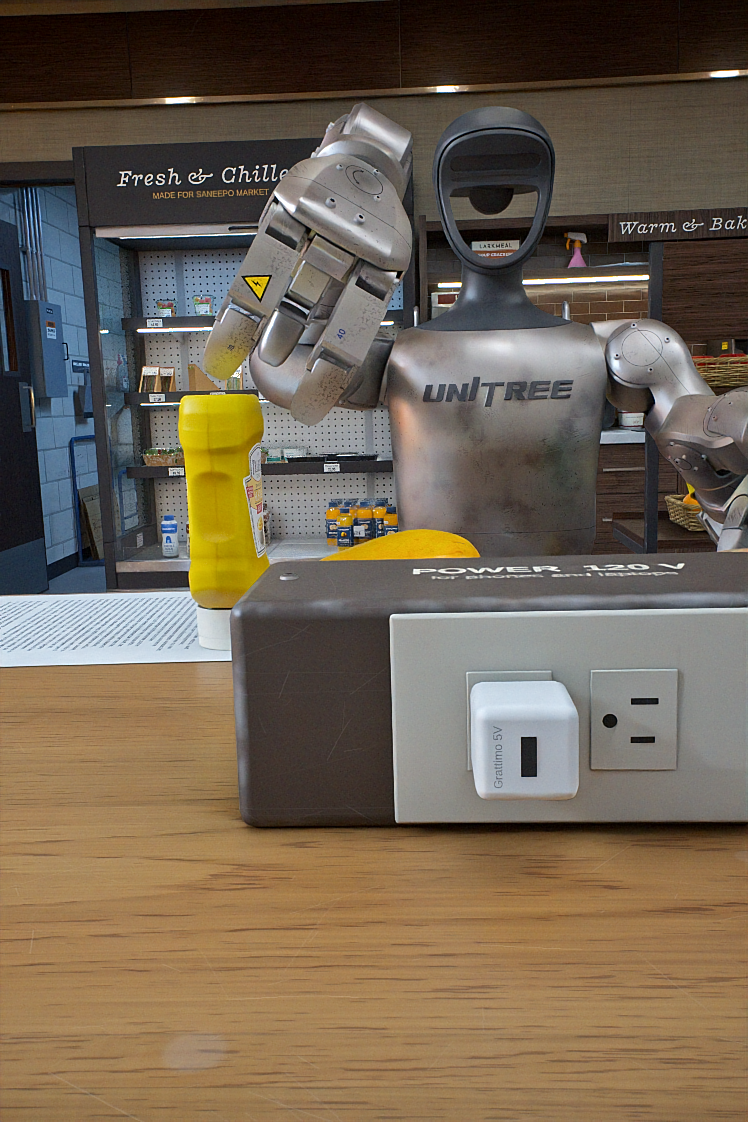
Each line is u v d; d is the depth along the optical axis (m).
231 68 4.364
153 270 4.425
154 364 4.491
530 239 0.922
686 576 0.348
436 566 0.384
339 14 4.310
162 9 4.335
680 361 0.937
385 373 0.969
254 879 0.304
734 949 0.260
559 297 4.460
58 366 6.214
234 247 4.369
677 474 3.958
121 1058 0.224
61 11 4.352
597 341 0.944
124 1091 0.213
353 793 0.333
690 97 4.321
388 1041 0.227
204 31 4.345
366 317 0.568
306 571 0.381
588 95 4.337
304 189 0.563
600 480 3.960
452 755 0.325
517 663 0.319
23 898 0.297
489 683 0.313
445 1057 0.221
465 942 0.266
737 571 0.355
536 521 0.945
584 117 4.352
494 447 0.925
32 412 5.626
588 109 4.346
